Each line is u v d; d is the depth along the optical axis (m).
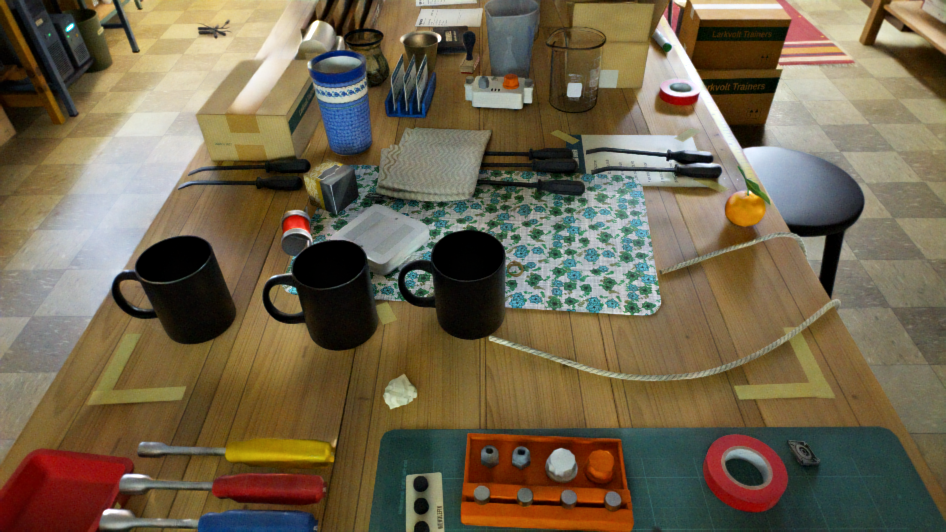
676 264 0.816
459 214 0.902
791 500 0.572
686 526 0.557
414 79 1.171
